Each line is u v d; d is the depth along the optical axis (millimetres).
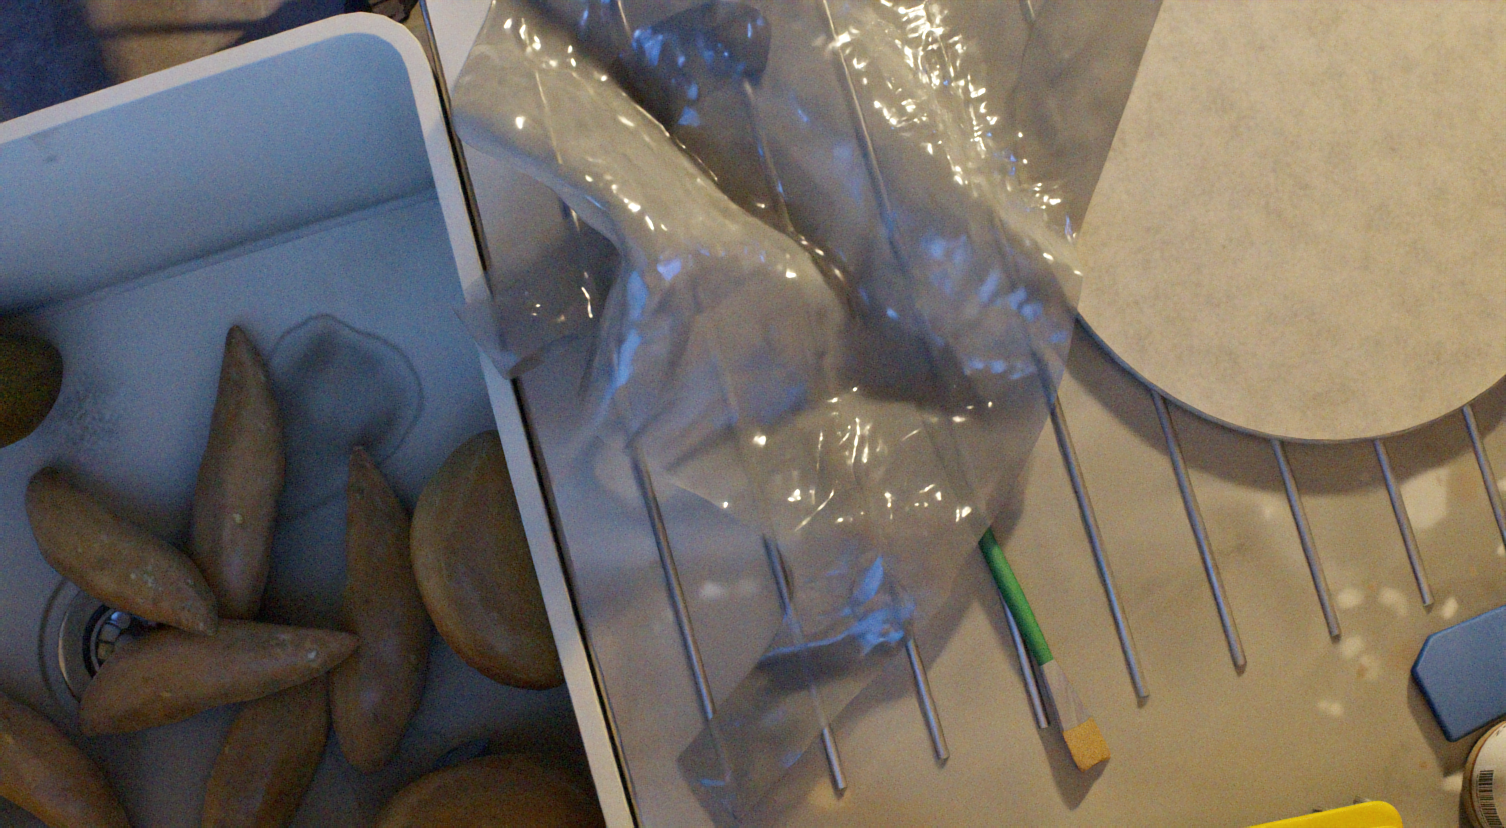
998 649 990
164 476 1286
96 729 1228
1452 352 1003
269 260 1313
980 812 975
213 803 1200
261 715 1210
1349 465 1005
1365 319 1006
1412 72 1031
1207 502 1002
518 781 1170
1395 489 1000
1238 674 986
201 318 1306
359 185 1272
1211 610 992
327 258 1313
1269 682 985
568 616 990
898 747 981
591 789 1176
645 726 984
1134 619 992
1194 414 1011
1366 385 1000
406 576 1230
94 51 2001
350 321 1305
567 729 1255
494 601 1182
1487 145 1023
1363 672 986
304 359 1300
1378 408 998
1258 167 1022
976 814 975
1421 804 973
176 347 1302
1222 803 974
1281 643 989
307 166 1212
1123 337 1005
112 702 1214
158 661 1199
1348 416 997
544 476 1008
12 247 1185
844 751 981
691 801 977
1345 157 1023
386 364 1299
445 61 1048
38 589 1273
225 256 1312
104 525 1221
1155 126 1026
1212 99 1029
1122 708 984
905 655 989
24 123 1040
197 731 1256
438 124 1037
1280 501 1002
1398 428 996
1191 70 1031
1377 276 1010
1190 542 999
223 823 1197
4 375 1225
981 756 980
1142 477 1005
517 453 1005
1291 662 987
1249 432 1000
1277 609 992
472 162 1037
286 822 1218
